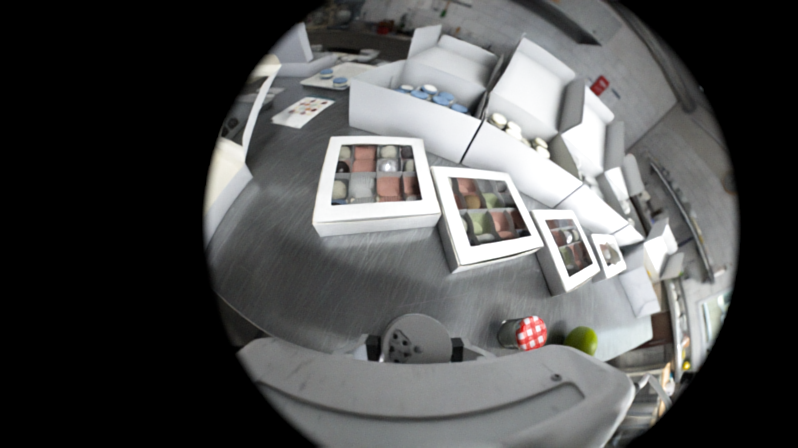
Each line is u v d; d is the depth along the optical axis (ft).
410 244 0.765
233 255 0.317
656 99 4.448
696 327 2.330
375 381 0.176
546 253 0.994
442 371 0.233
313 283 0.498
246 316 0.271
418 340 0.340
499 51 5.078
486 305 0.774
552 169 1.083
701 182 3.248
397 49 3.775
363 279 0.605
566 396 0.167
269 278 0.400
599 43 2.752
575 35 3.725
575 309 0.993
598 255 1.196
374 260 0.660
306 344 0.379
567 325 0.904
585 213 1.384
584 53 4.274
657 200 5.453
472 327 0.696
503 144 1.005
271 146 0.592
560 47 4.388
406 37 3.859
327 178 0.598
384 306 0.594
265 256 0.420
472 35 4.262
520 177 1.200
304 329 0.402
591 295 1.132
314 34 2.400
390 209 0.673
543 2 2.875
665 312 2.912
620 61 3.898
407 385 0.185
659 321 2.981
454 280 0.772
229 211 0.349
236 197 0.389
